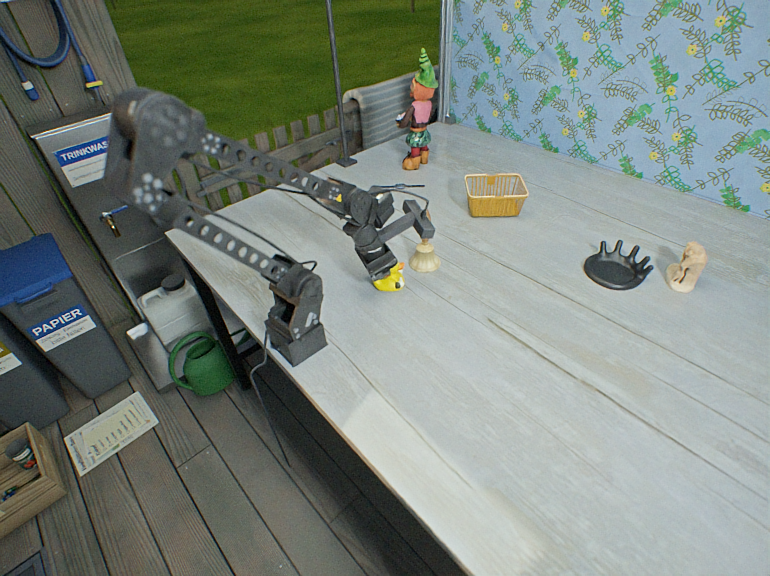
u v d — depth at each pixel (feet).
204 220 1.915
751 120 3.511
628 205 4.063
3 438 4.936
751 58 3.321
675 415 2.330
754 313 2.878
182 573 4.136
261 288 3.424
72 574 4.163
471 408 2.456
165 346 6.306
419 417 2.432
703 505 1.957
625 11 3.840
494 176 4.150
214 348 5.593
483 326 2.952
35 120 5.116
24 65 4.809
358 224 2.750
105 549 4.337
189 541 4.367
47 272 4.809
